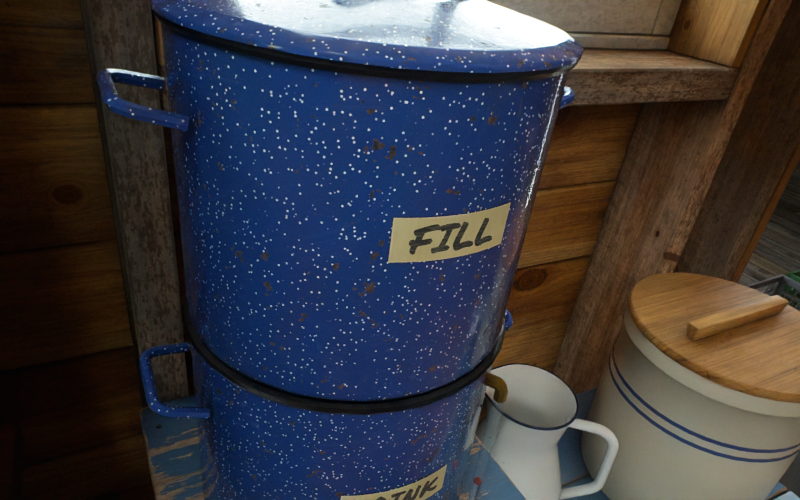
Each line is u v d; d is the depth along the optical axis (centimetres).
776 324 81.7
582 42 82.6
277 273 32.6
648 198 101.1
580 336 120.6
